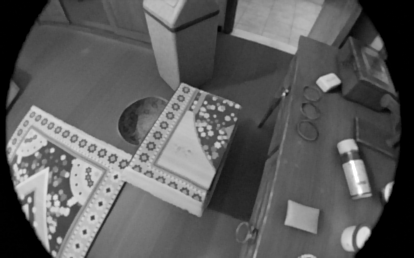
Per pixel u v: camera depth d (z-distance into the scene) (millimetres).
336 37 805
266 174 554
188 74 1300
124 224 1005
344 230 354
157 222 1021
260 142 1297
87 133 1290
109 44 1808
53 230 943
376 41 774
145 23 1488
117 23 1616
